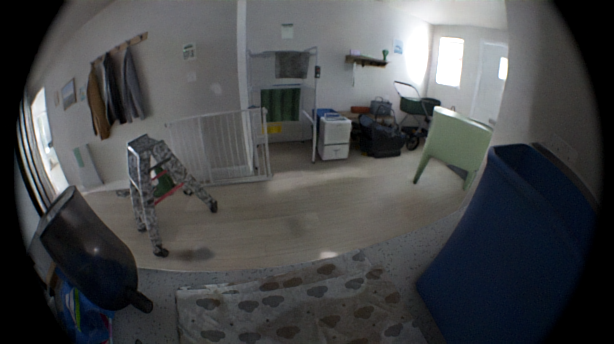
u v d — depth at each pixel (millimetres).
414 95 2875
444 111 1467
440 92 2581
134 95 1080
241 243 1207
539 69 180
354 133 2788
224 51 1272
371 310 144
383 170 2118
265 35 1920
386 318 133
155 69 1128
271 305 150
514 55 274
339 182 1896
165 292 141
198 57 1227
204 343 99
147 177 844
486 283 74
